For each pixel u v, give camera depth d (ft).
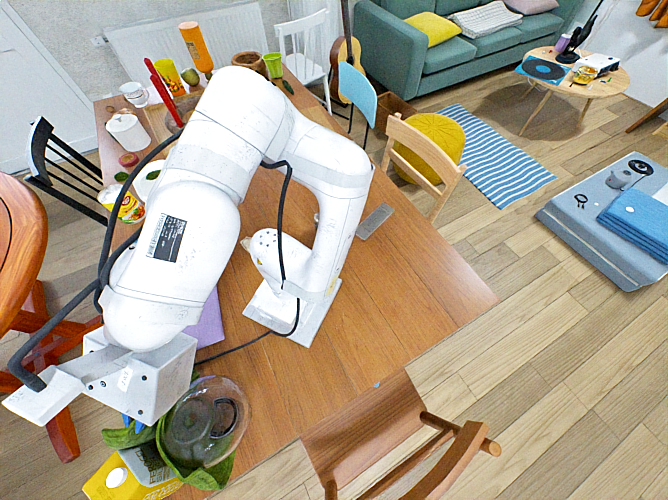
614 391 4.040
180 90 3.975
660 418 3.857
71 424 3.818
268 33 6.991
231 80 0.805
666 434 3.758
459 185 6.298
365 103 4.221
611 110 7.857
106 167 3.201
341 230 1.125
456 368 4.218
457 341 4.434
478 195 6.130
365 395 2.752
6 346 4.426
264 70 4.252
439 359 4.289
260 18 6.382
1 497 3.442
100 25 5.435
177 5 5.770
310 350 2.095
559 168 6.584
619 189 5.425
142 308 0.735
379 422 2.629
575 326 4.555
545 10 7.956
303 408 1.890
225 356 2.074
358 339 2.137
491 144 7.043
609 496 3.420
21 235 2.674
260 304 1.983
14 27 4.938
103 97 6.242
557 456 3.635
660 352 4.329
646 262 4.542
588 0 7.941
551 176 6.393
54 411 0.739
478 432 1.652
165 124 3.521
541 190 6.202
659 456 3.630
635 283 4.655
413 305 2.283
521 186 6.229
